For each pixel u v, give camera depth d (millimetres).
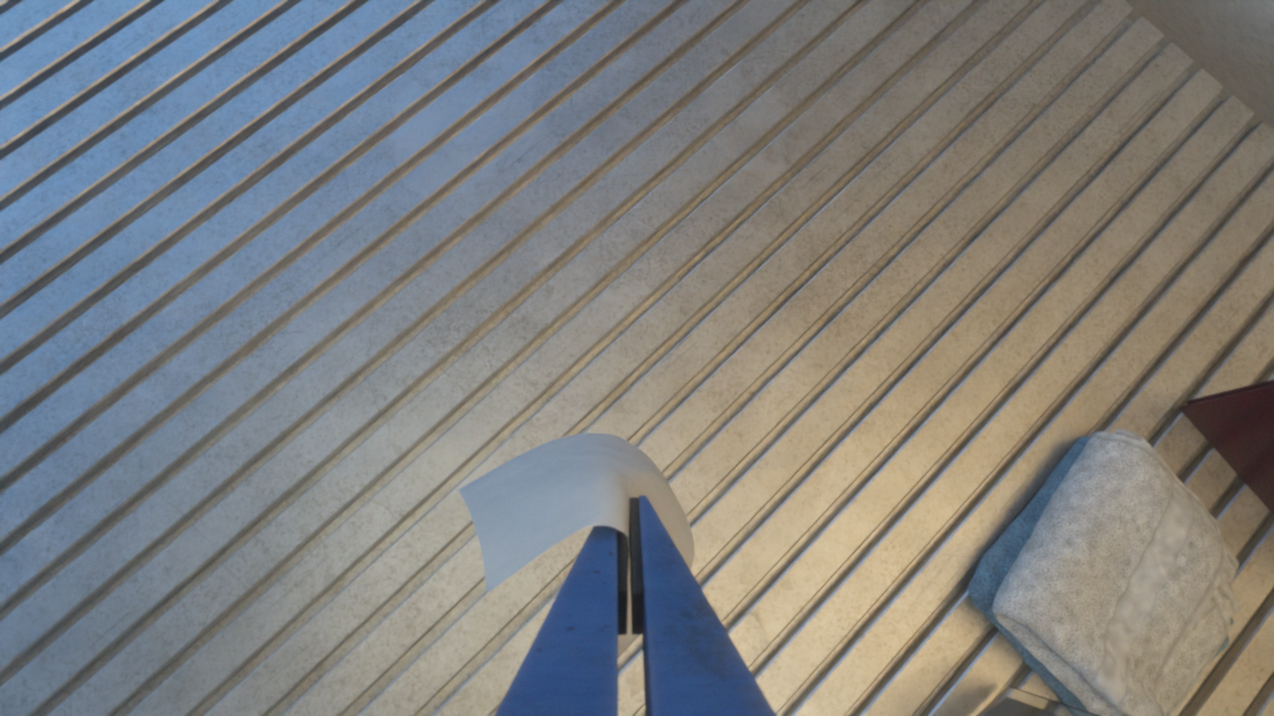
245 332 623
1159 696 573
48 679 556
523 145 678
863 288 686
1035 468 648
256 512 592
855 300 670
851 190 693
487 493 218
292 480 600
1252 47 826
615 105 705
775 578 620
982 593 598
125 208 638
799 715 590
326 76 688
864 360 658
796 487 634
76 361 608
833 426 643
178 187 658
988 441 650
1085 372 684
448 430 618
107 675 559
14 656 557
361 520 597
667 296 657
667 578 146
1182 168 725
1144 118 749
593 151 682
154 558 579
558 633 130
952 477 641
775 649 611
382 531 596
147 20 678
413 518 612
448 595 589
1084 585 563
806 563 616
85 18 673
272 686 566
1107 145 725
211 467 597
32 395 600
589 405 631
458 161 670
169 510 588
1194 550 580
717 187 697
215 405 608
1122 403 680
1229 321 693
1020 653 608
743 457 631
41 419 595
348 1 697
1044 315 680
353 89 678
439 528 600
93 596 575
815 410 645
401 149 669
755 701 117
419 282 643
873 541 636
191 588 588
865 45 730
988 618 610
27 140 654
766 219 681
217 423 605
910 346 664
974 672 607
